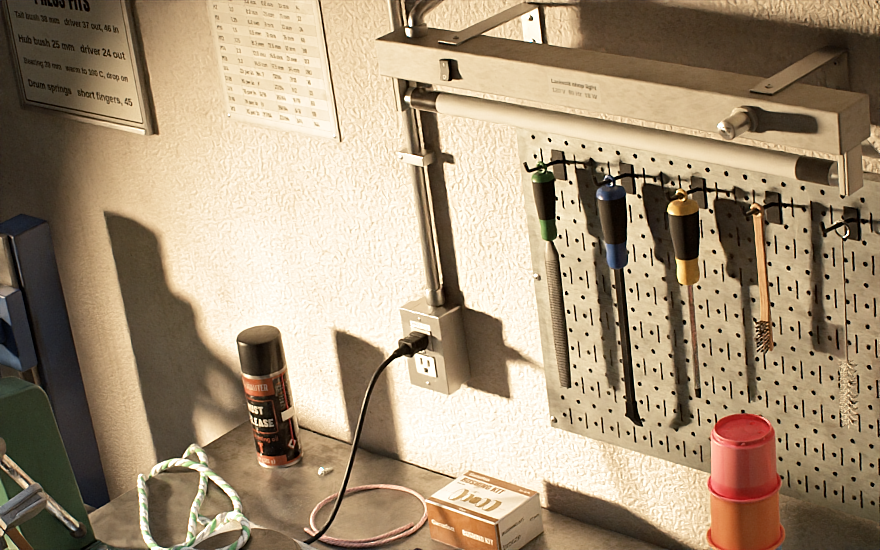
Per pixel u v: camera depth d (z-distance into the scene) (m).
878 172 2.146
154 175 3.034
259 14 2.724
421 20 2.333
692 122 2.080
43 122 3.182
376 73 2.619
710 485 2.182
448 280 2.682
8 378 2.588
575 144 2.406
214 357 3.114
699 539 2.554
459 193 2.603
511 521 2.607
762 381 2.352
